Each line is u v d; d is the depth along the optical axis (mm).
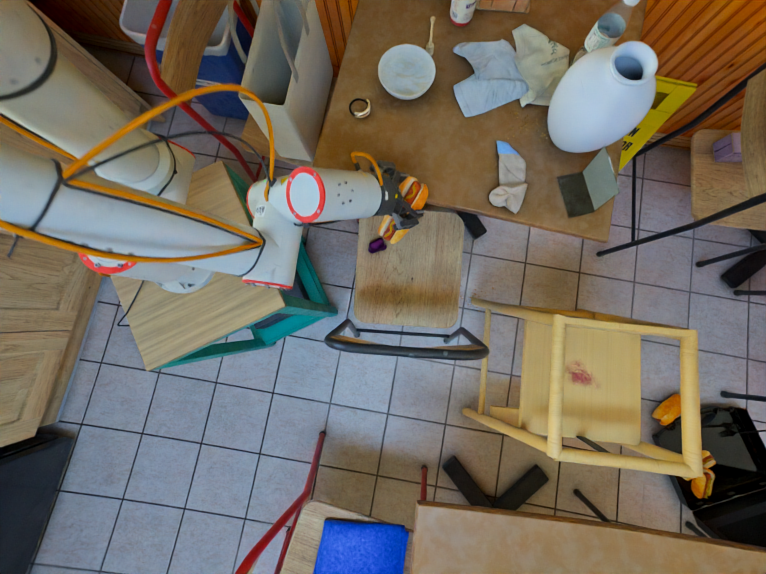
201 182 851
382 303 1134
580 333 1071
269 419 1516
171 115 1704
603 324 872
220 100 1549
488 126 915
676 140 1646
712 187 1196
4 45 328
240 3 1329
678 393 1544
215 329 803
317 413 1521
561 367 855
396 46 891
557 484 1490
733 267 1601
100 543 1448
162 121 1689
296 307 906
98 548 1446
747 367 1564
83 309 1521
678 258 1626
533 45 941
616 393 1048
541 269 1614
